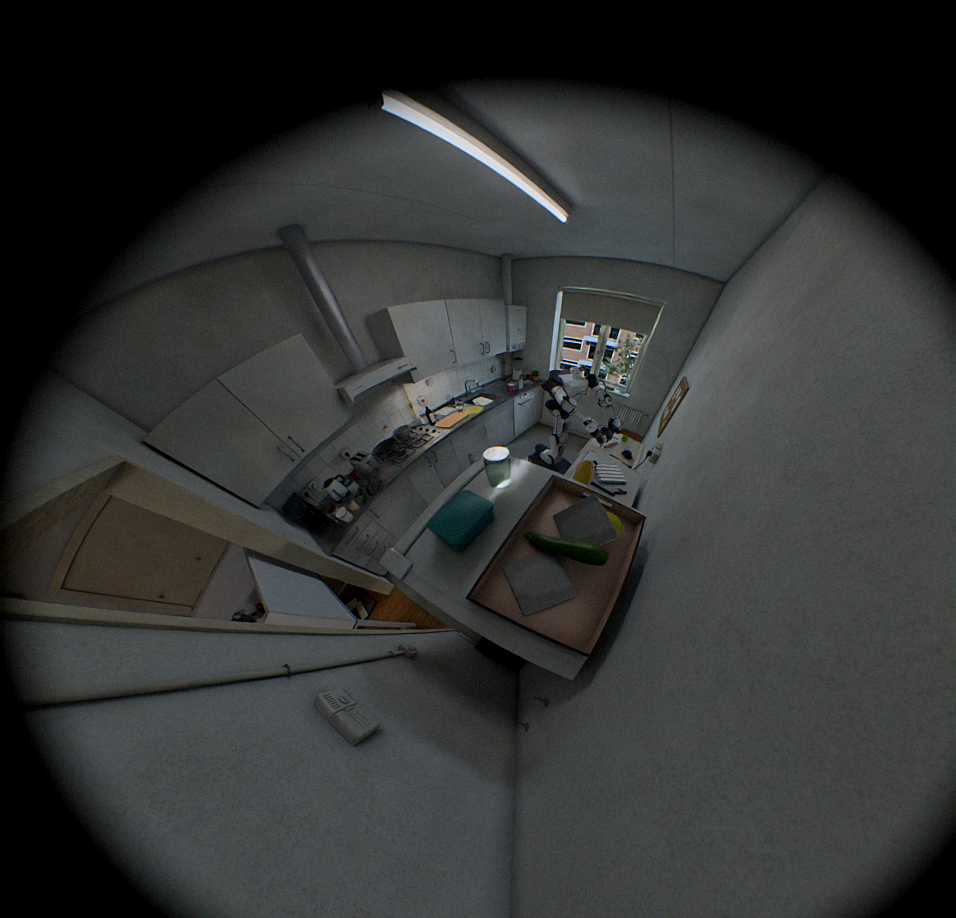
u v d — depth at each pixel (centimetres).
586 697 35.0
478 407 170.3
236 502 42.8
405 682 49.6
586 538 44.9
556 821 11.4
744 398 20.0
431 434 150.7
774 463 13.3
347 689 29.6
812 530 7.8
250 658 15.2
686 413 60.8
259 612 56.5
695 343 77.3
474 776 24.6
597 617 42.5
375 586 159.9
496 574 45.9
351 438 113.3
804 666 5.3
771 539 12.8
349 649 44.6
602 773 14.7
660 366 121.5
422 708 41.6
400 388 117.4
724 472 25.8
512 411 210.7
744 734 6.3
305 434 64.7
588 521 45.0
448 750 29.8
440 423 156.7
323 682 25.9
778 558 11.3
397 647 70.2
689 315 59.4
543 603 43.0
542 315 115.9
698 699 12.8
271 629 23.9
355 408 97.9
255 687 12.4
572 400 111.9
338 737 17.0
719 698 10.6
